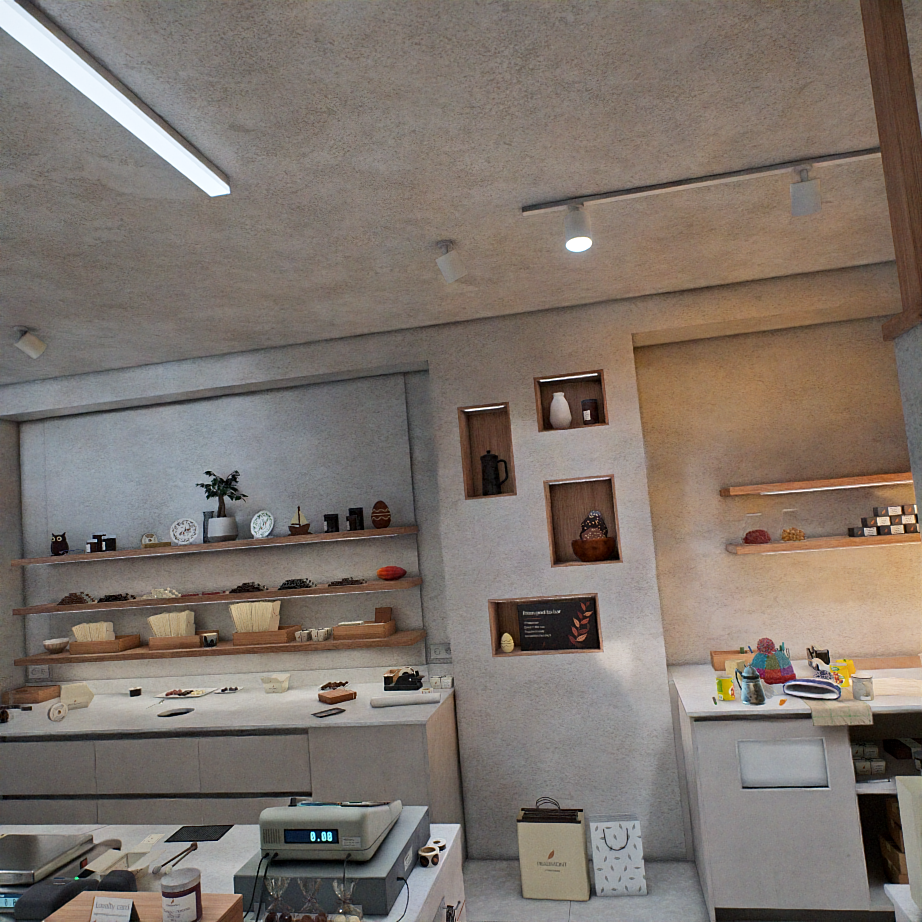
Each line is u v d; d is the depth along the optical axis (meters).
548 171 2.464
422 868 2.009
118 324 3.716
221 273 3.139
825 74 2.033
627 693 3.849
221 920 1.586
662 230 3.069
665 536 4.211
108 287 3.192
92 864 2.056
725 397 4.197
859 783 3.114
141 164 2.204
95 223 2.569
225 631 4.595
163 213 2.536
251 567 4.589
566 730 3.899
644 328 3.962
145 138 1.982
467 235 2.950
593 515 4.155
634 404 3.945
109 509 4.823
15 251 2.744
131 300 3.380
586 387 4.233
